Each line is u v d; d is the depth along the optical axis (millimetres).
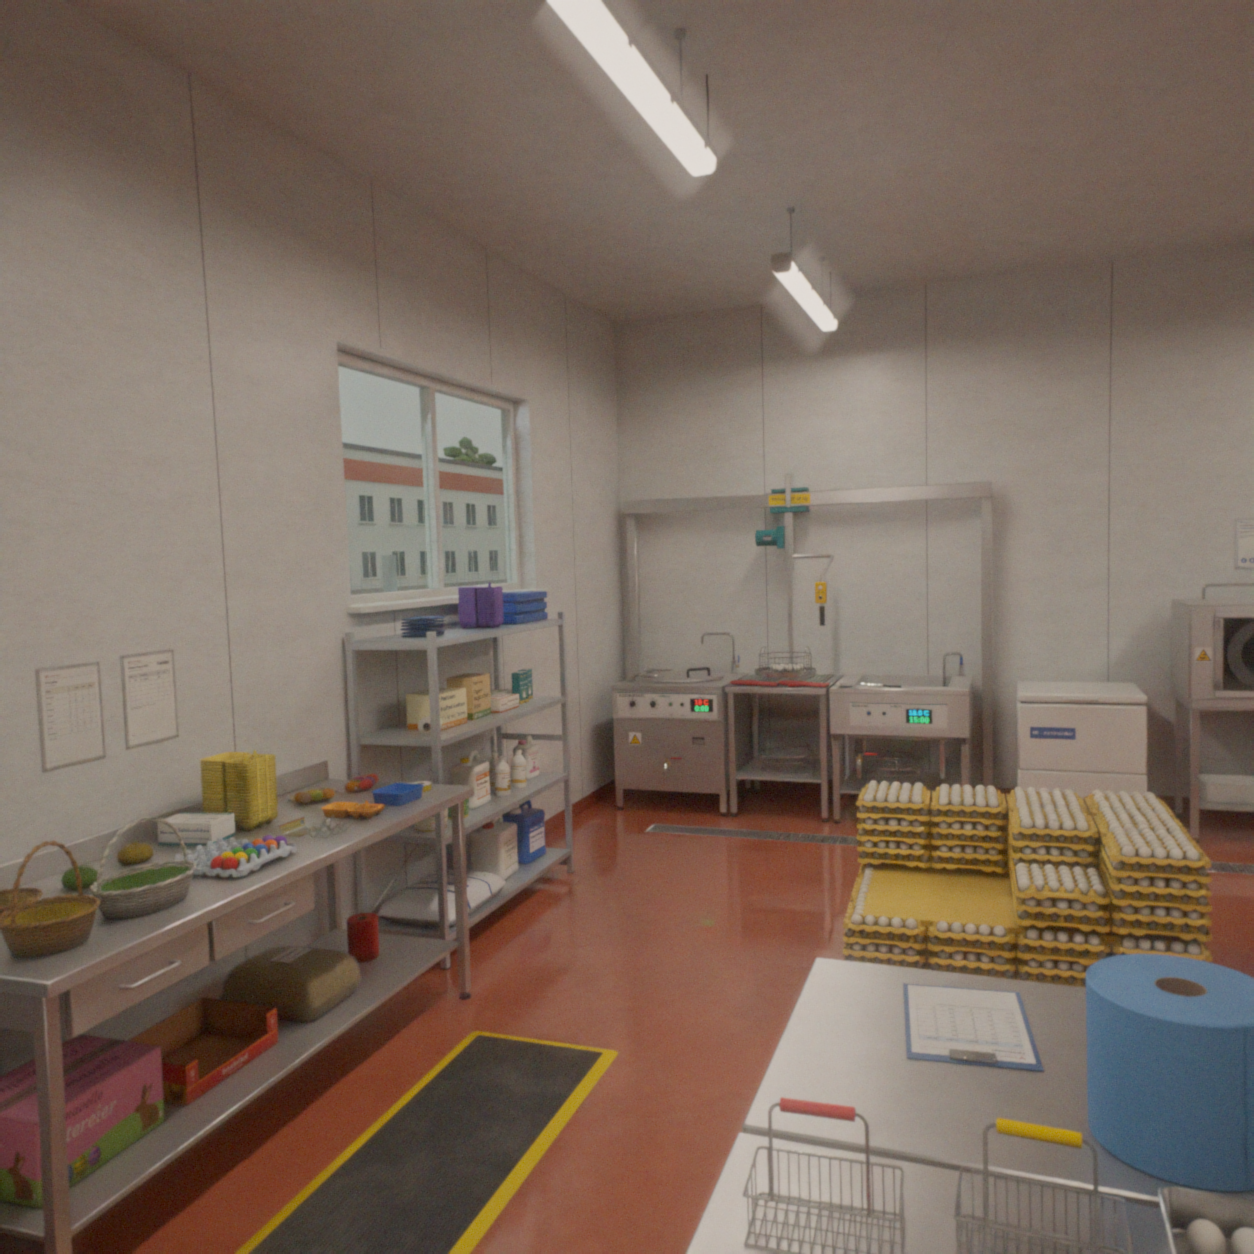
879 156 4819
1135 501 6847
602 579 7713
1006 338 7031
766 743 7821
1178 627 6442
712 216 5573
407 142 4487
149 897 2792
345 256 4722
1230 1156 1491
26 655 3187
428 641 4496
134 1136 2883
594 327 7584
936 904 3951
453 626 5459
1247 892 5321
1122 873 3523
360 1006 3688
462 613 5245
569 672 7118
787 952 4669
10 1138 2629
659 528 7973
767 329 7570
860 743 7581
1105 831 3834
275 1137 3318
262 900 3087
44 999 2418
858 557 7478
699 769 7106
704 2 3439
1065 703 6438
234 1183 3086
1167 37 3824
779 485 7630
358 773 4683
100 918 2797
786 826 6785
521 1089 3527
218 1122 2983
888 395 7318
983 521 7040
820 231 5902
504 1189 2987
